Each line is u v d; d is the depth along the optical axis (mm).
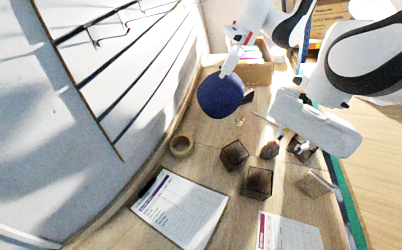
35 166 231
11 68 228
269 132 241
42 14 246
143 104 403
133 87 377
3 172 192
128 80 366
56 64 278
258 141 254
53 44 270
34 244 162
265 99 351
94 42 306
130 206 331
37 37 259
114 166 354
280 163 138
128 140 362
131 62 376
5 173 194
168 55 509
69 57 273
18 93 232
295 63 394
